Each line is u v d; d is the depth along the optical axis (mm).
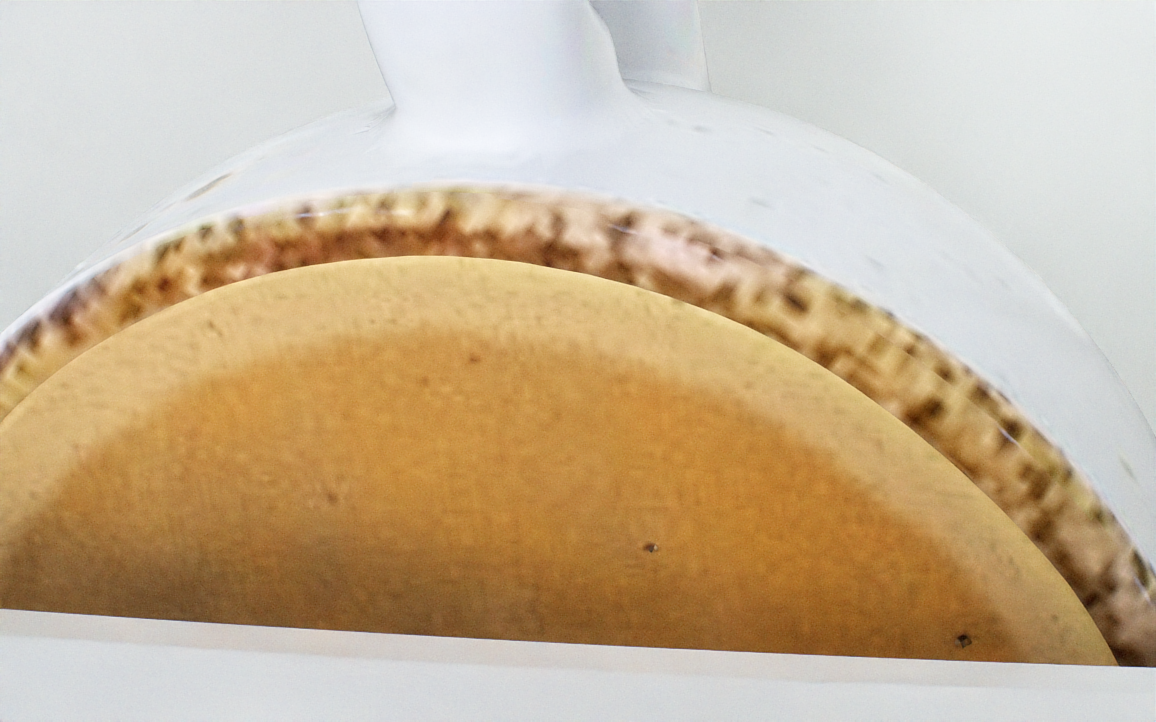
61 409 114
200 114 197
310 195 108
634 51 131
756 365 107
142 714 78
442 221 107
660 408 109
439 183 107
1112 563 106
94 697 79
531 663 84
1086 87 205
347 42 195
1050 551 106
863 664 87
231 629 87
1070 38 202
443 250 107
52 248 202
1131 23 202
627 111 116
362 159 112
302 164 113
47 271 203
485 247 107
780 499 109
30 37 191
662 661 86
